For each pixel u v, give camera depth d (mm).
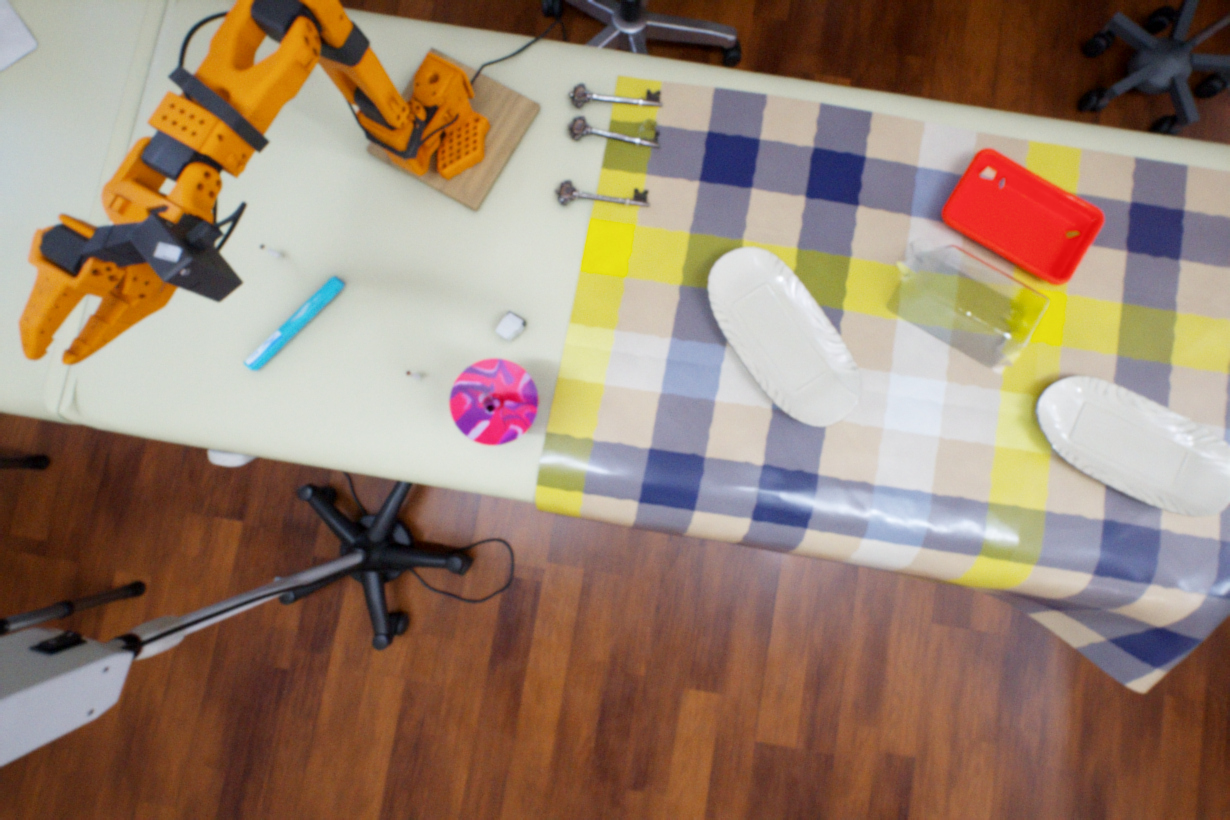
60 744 1186
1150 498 558
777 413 582
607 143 611
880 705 1186
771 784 1172
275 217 606
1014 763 1174
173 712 1191
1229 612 585
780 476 576
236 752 1183
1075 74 1316
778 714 1185
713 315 593
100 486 1237
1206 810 1164
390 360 590
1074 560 569
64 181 611
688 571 1214
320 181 609
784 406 564
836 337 573
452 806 1171
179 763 1182
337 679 1196
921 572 604
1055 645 1196
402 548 1126
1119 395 569
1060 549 569
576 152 611
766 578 1212
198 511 1231
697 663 1196
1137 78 1220
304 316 583
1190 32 1325
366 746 1183
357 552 1075
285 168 611
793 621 1203
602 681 1193
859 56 1323
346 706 1191
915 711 1185
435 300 596
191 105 341
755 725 1183
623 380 586
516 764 1178
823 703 1187
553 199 606
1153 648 632
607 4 1199
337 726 1187
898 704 1186
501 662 1198
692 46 1327
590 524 1224
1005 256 577
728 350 588
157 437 616
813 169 607
